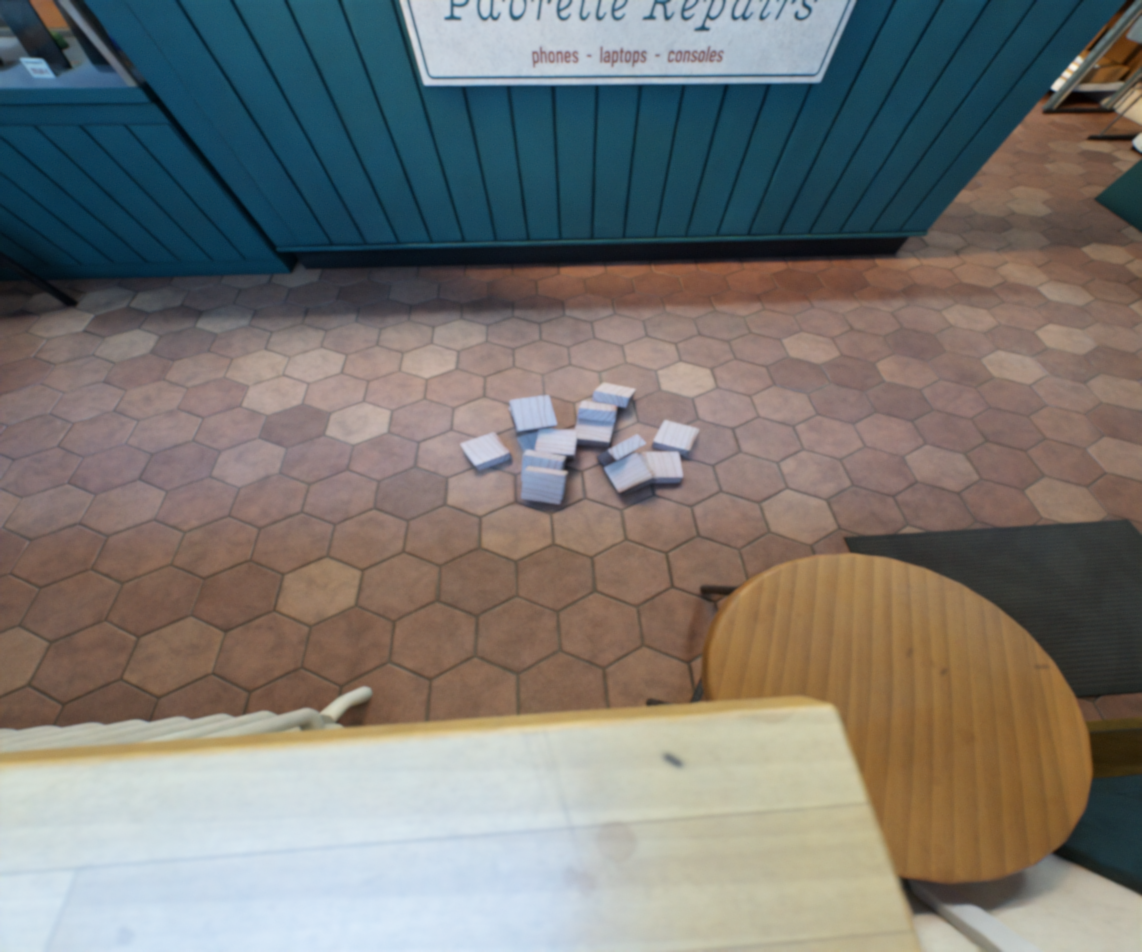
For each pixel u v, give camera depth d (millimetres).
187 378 1093
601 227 1236
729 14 814
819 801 148
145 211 1114
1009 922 281
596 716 168
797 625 362
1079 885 313
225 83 873
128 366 1113
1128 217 1548
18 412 1028
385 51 841
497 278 1334
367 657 746
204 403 1050
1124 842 343
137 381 1086
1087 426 1042
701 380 1110
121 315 1220
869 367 1142
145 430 1003
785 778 151
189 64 842
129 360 1125
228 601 795
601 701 714
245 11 777
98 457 962
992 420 1049
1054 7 838
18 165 994
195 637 760
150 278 1314
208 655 745
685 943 129
